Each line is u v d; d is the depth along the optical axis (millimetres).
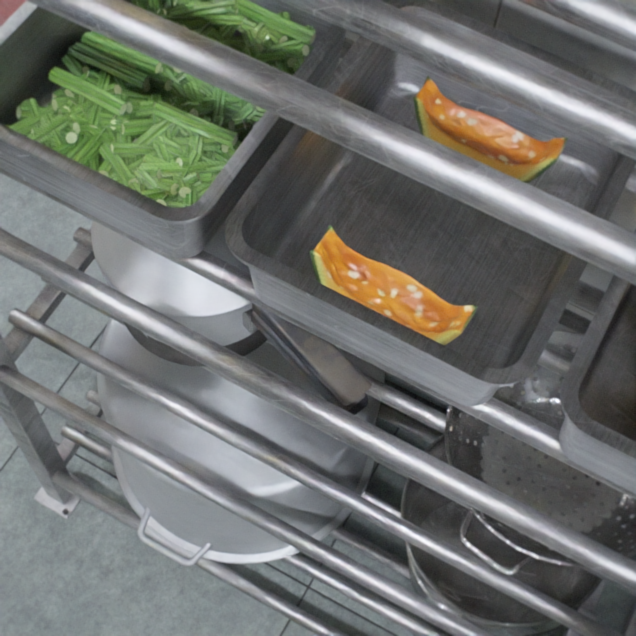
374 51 941
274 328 1157
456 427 1294
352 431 859
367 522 1786
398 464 854
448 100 971
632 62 1036
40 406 1862
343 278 889
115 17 559
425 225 953
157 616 1697
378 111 1012
